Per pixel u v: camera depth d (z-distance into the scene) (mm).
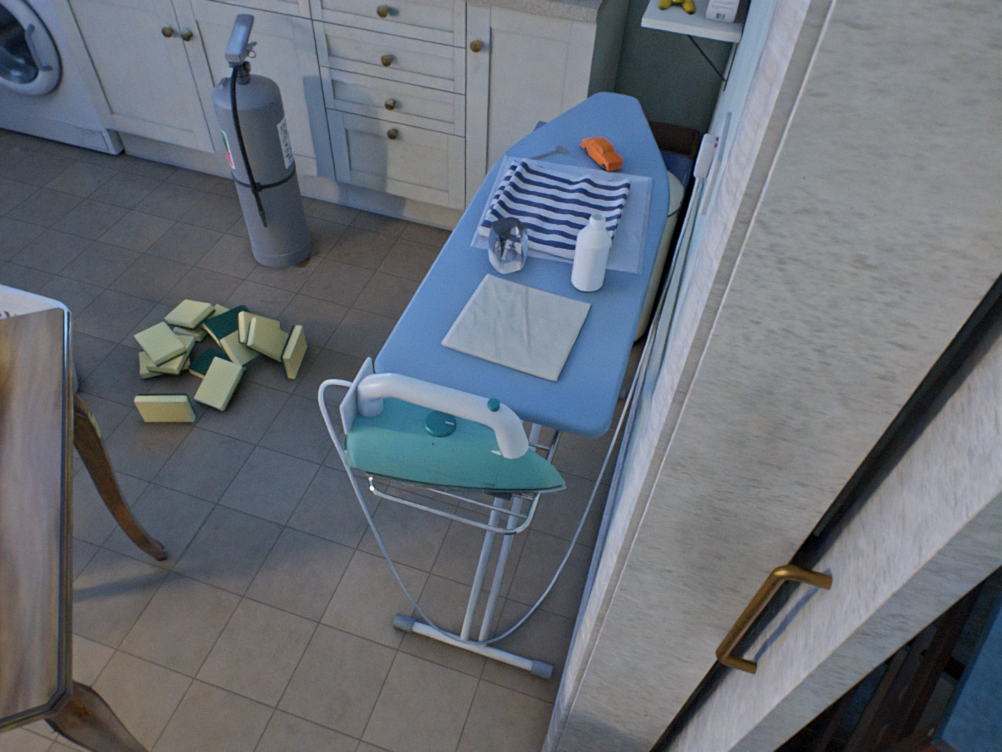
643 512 652
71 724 994
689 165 2439
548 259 1227
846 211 383
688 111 2622
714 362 489
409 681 1598
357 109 2361
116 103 2678
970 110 330
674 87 2575
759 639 752
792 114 357
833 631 553
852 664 552
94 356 2195
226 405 2070
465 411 866
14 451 1060
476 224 1283
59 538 971
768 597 623
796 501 567
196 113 2583
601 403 1018
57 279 2416
